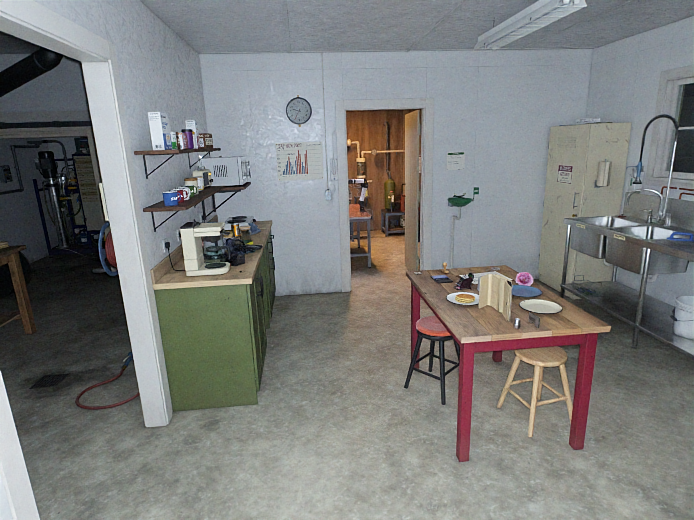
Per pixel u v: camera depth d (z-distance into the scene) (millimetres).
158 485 2274
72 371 3486
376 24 3472
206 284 2693
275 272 5001
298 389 3122
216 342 2813
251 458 2448
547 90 4798
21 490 1369
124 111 2360
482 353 3556
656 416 2693
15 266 4055
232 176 4097
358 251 7027
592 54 4749
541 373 2798
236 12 3041
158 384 2686
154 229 2746
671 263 3452
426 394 3008
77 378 3376
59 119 5641
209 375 2866
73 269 6518
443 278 3011
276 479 2288
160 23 3138
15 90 5522
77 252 7303
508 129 4863
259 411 2879
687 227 3672
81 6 1971
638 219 4164
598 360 3385
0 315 4135
